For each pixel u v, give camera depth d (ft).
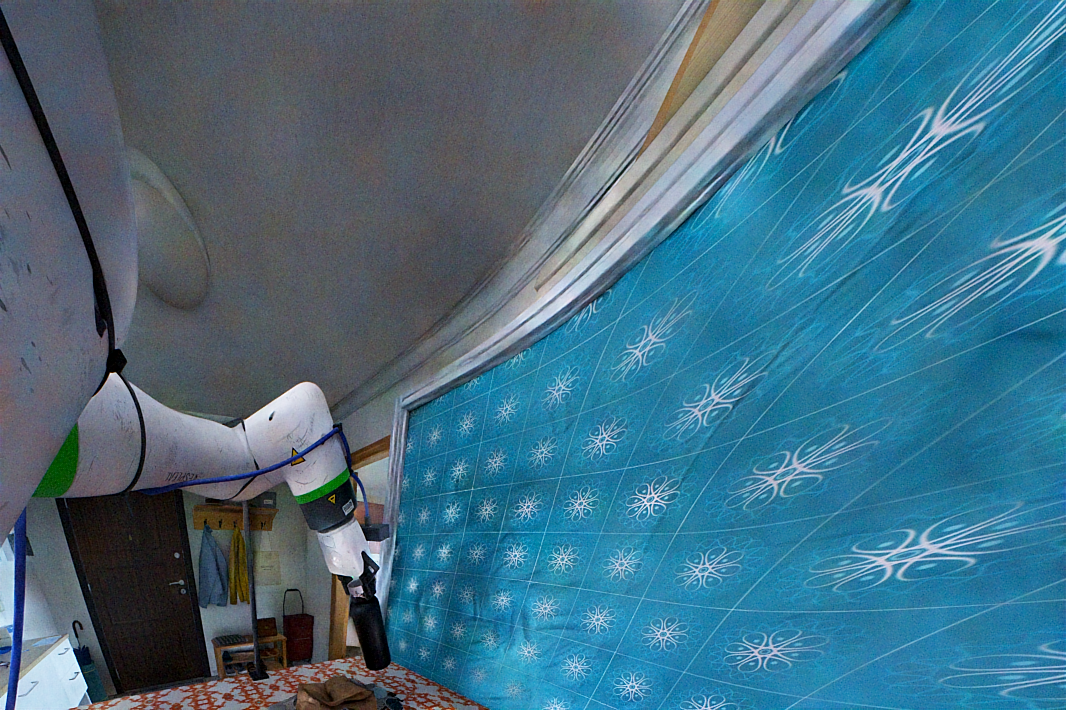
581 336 1.323
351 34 1.999
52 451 0.246
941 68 0.877
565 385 1.424
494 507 2.052
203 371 4.811
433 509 2.564
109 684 8.972
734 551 1.084
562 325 1.372
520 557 1.989
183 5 1.974
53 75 0.180
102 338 0.237
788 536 0.990
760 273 0.993
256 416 1.138
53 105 0.179
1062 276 0.798
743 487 1.040
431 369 4.175
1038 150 0.818
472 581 2.412
